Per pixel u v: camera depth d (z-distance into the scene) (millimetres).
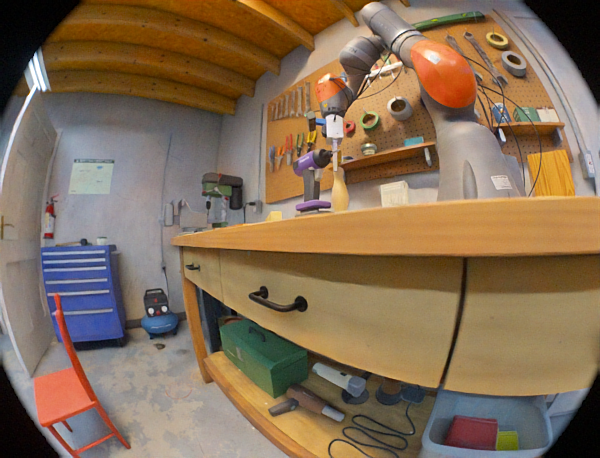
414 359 164
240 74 1417
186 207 785
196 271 679
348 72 553
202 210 2002
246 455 419
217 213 2064
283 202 1261
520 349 80
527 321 81
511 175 227
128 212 1384
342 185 689
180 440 407
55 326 493
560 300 55
